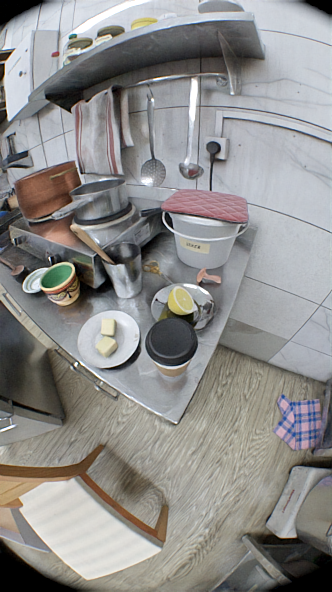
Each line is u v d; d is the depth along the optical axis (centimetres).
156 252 51.5
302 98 21.6
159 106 39.9
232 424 80.4
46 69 26.0
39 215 48.4
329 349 71.0
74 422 78.0
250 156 41.4
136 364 29.2
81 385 94.7
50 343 113.2
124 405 88.6
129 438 75.4
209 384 97.9
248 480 55.9
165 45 16.6
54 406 74.6
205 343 32.1
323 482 28.2
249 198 50.6
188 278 43.9
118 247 37.6
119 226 42.6
